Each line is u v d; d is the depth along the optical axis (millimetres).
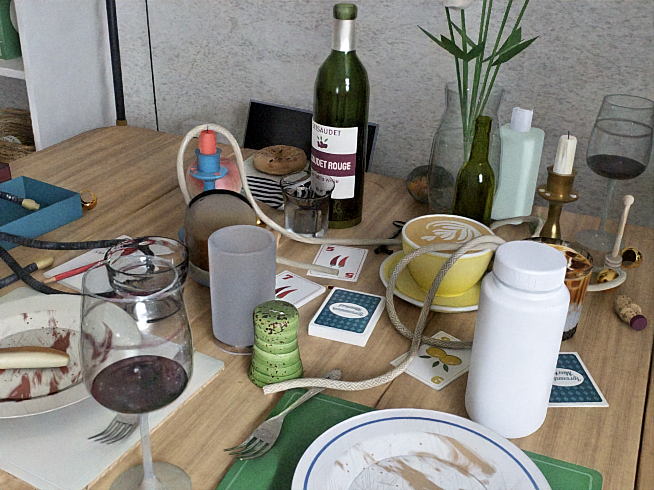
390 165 1742
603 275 921
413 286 904
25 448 640
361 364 775
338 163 1006
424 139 1682
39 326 791
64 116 1830
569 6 1448
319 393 721
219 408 705
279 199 1134
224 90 1851
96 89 1913
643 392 750
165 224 1052
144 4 1850
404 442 645
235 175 1076
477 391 674
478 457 629
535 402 660
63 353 733
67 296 822
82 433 659
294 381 722
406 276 926
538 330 623
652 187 1517
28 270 905
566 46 1479
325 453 621
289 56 1740
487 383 661
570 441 682
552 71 1509
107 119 1976
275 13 1712
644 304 903
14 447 641
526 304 617
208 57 1833
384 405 718
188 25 1821
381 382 741
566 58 1488
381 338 819
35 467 621
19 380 710
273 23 1724
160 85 1926
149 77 1931
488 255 853
